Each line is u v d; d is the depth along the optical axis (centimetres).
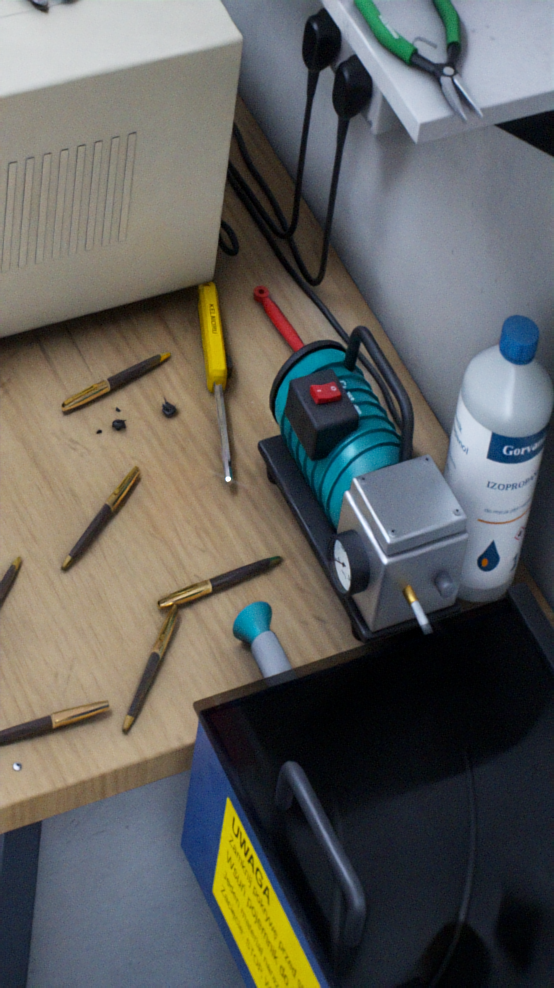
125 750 228.4
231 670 235.2
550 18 212.4
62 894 243.4
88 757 227.5
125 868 245.3
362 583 234.3
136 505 247.3
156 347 261.4
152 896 249.7
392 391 237.0
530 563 246.0
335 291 268.9
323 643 238.1
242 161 281.1
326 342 247.0
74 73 242.9
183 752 229.7
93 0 250.3
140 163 252.2
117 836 241.9
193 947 257.6
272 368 260.8
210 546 244.7
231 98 252.4
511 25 211.3
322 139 272.0
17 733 227.6
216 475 250.7
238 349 262.2
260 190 278.2
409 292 259.7
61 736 228.8
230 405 256.9
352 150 266.0
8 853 229.2
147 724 230.4
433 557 233.6
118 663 234.7
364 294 269.1
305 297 267.9
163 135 251.4
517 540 239.3
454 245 249.4
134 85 246.3
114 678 233.5
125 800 239.3
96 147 248.5
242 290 267.8
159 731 230.0
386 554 231.7
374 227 264.4
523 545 246.7
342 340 264.3
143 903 249.7
